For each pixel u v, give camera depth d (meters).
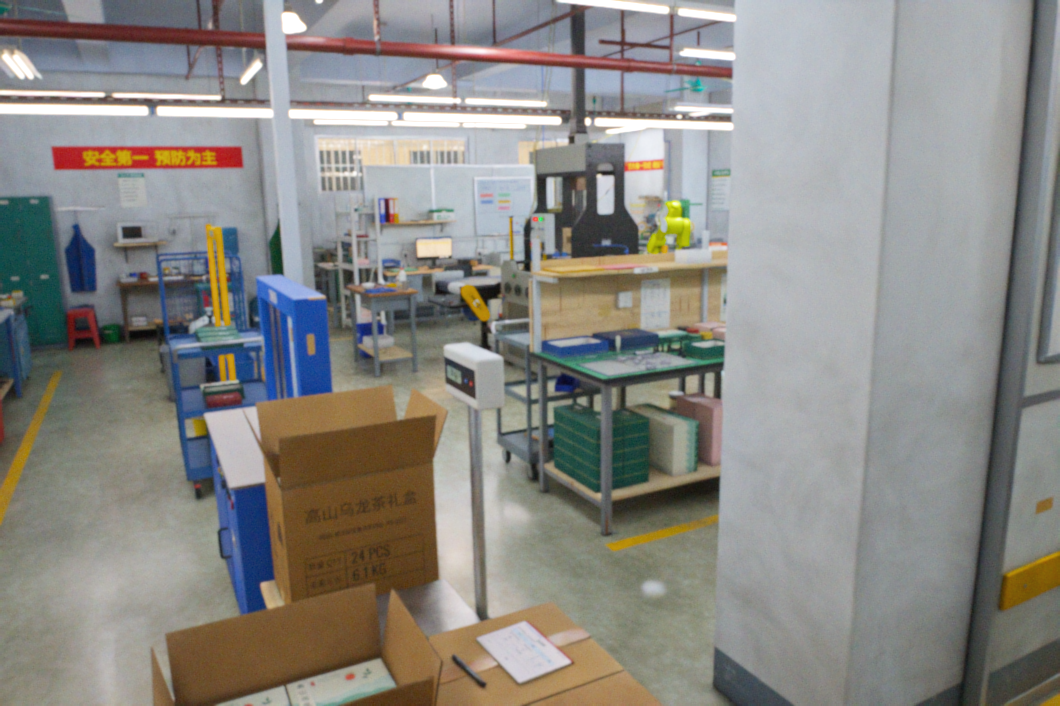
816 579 2.140
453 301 8.037
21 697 2.609
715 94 12.850
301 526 2.238
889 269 1.864
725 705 2.521
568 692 1.683
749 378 2.296
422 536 2.426
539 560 3.567
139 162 9.488
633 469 3.967
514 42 9.281
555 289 4.237
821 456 2.077
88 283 9.432
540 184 7.467
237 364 6.620
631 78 12.340
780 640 2.295
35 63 8.685
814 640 2.170
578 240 6.705
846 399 1.981
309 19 7.398
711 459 4.229
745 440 2.341
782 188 2.097
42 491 4.519
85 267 9.387
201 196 9.888
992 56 1.910
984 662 2.295
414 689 1.473
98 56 8.426
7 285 8.694
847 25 1.849
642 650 2.842
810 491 2.126
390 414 2.698
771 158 2.120
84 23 4.025
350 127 12.995
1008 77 1.954
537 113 6.916
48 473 4.824
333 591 2.319
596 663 1.787
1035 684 2.477
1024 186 2.044
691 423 4.087
